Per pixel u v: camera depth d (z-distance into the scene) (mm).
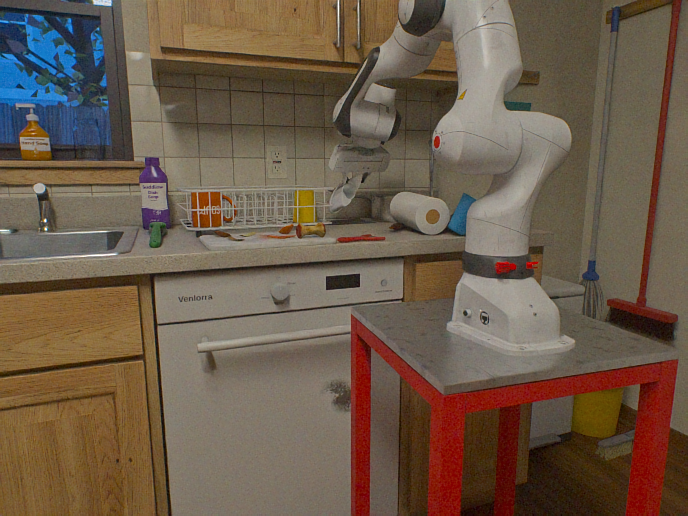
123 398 1028
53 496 1011
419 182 1890
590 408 1963
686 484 1682
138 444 1055
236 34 1261
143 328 1037
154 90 1504
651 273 1936
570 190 2169
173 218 1568
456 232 1279
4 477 972
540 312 774
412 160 1863
